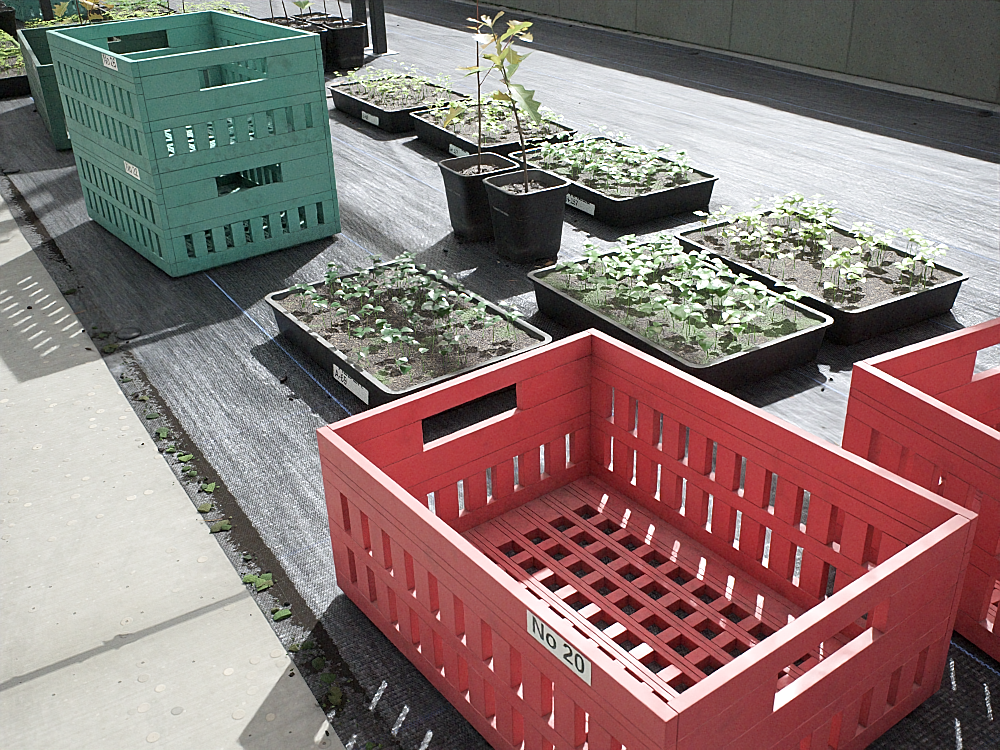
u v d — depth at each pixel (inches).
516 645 26.06
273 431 46.00
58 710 31.51
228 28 71.69
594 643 32.64
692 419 35.31
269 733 30.40
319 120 64.53
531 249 62.56
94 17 78.10
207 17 73.21
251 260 65.21
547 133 83.11
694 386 34.71
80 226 72.33
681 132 89.18
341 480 32.40
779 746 25.33
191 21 72.62
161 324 56.85
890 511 29.54
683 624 33.27
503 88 107.40
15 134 97.03
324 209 67.03
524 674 26.19
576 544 37.22
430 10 158.54
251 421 46.88
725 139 86.62
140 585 36.75
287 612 34.95
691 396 34.99
